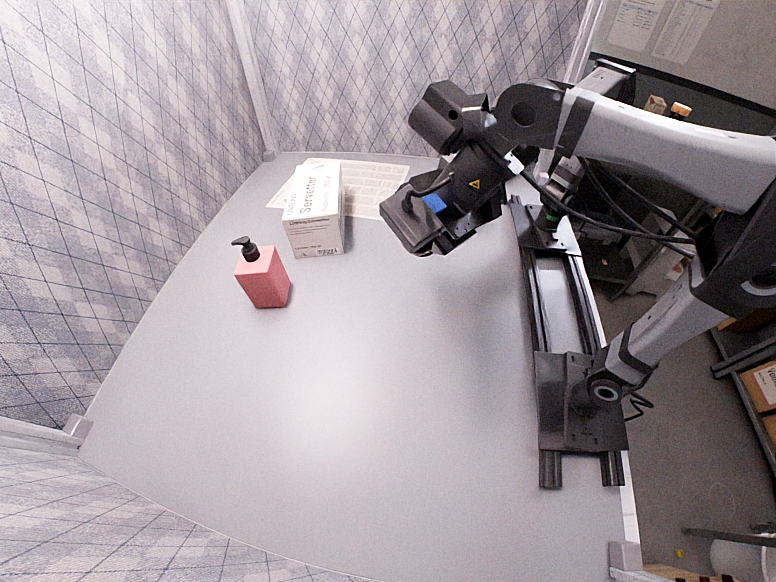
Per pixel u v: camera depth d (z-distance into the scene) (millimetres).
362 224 789
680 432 1046
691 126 156
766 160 115
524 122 233
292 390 506
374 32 693
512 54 679
